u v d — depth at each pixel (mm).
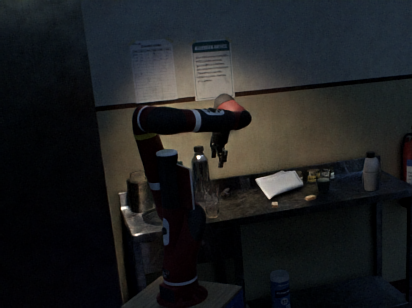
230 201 3374
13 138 2895
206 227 3083
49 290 3152
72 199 3083
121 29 3127
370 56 3616
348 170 3743
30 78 2859
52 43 2860
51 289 3155
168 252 2557
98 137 3058
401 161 3749
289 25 3406
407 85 3749
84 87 2969
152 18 3161
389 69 3680
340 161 3712
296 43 3448
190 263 2569
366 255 3990
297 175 3495
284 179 3456
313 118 3606
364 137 3750
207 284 2771
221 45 3309
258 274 3769
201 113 2548
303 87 3533
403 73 3718
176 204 2509
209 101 3376
